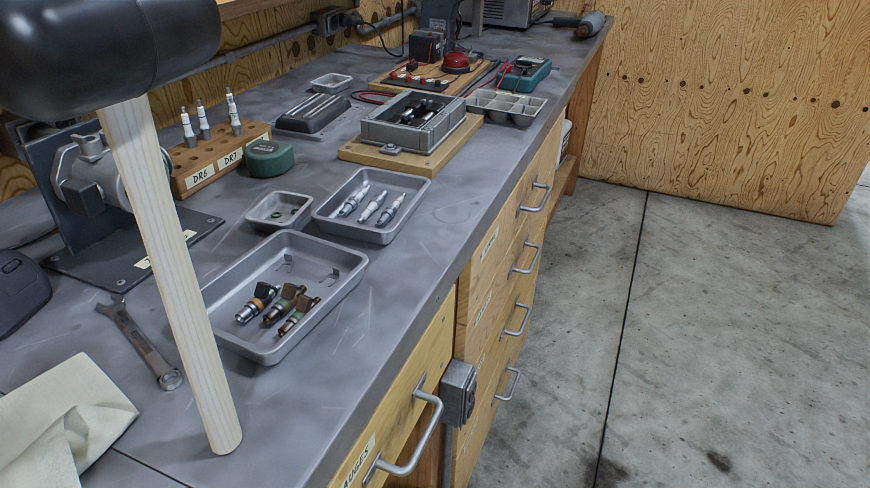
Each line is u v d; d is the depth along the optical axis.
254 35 1.149
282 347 0.495
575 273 2.105
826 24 2.043
